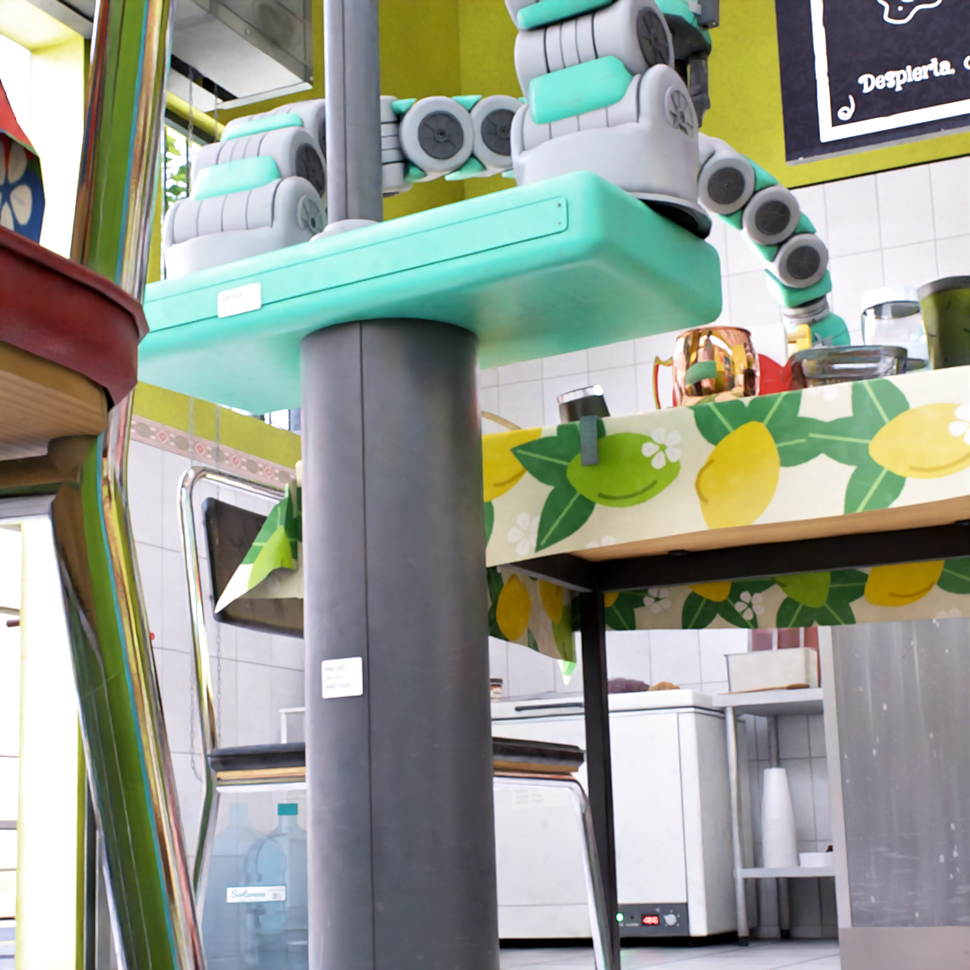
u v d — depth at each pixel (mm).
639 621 2678
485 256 1535
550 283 1549
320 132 1954
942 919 4193
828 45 5265
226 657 5608
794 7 5331
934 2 5142
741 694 6148
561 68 1644
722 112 7191
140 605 484
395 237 1591
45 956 4835
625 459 1852
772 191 2210
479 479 1665
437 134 2084
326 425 1639
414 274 1574
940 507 2307
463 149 2097
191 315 1712
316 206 1888
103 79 502
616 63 1612
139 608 483
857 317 6805
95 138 500
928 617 2497
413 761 1560
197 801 5382
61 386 443
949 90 5083
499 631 2497
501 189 7584
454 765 1575
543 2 1639
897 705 4315
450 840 1559
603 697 2608
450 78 7654
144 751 470
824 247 2256
